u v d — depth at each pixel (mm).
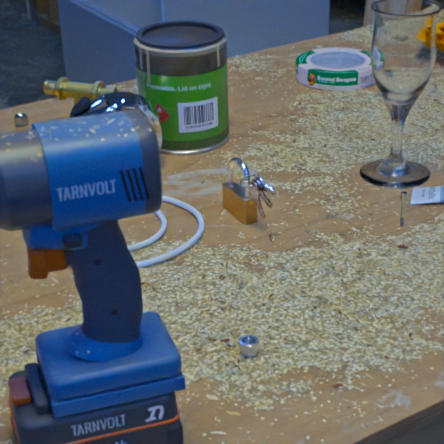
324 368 807
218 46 1141
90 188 606
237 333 848
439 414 776
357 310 880
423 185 1104
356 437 734
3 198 593
